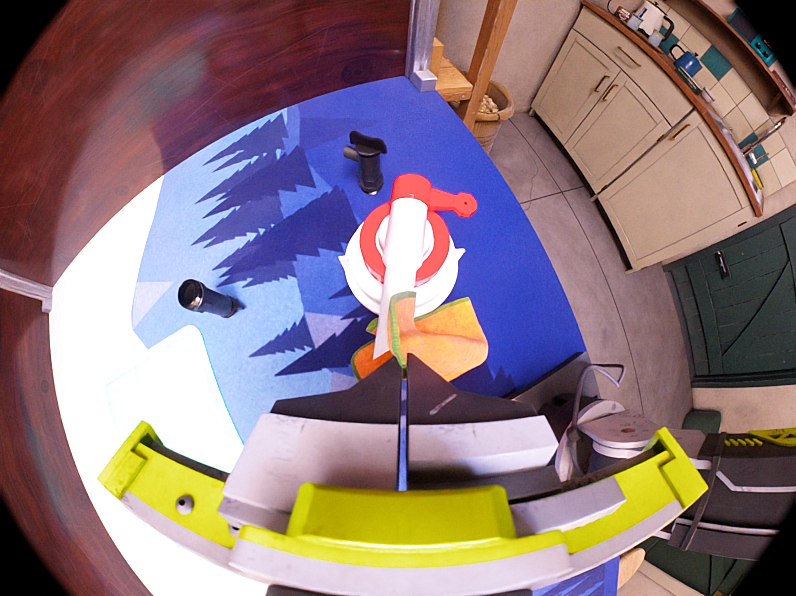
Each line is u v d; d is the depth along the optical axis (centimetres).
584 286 108.7
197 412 23.7
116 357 24.0
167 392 23.8
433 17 22.4
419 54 28.9
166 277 26.9
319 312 27.0
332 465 5.0
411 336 12.7
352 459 5.2
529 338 27.4
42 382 16.5
